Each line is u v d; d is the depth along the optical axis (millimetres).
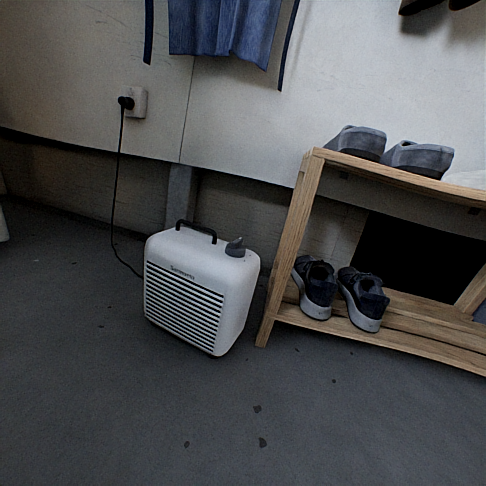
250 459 288
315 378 442
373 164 335
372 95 533
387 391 437
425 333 496
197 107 626
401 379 474
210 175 812
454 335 503
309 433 334
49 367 344
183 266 385
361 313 459
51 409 296
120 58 616
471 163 539
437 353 427
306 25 510
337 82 538
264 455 296
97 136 713
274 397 386
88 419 292
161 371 388
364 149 343
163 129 666
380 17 483
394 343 433
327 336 577
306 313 469
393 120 542
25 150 929
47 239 719
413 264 781
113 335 434
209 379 396
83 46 625
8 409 292
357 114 555
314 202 775
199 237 450
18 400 301
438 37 478
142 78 624
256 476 274
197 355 443
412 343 442
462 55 481
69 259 642
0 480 245
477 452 375
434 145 327
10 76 701
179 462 271
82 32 614
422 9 470
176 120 649
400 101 525
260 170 656
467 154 535
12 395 305
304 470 290
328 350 527
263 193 799
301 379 434
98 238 814
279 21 517
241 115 613
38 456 259
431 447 358
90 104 680
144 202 899
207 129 643
